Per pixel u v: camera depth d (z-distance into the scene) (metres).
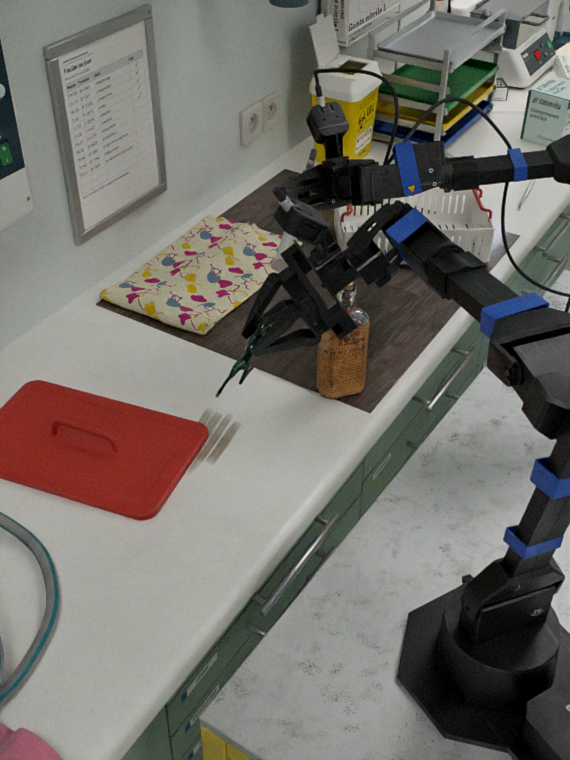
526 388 0.754
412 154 1.184
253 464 1.257
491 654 0.959
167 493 1.200
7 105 1.174
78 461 1.245
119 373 1.412
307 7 1.893
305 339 1.009
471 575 1.041
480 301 0.846
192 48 1.613
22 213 1.262
